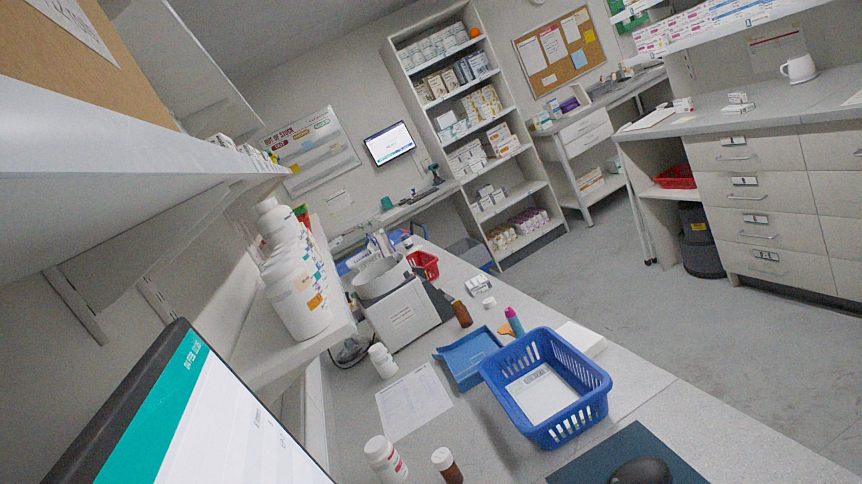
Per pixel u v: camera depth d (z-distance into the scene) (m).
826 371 1.701
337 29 3.391
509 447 0.819
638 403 0.773
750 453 0.610
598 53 4.304
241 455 0.311
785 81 1.977
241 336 0.850
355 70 3.727
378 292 1.336
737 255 2.198
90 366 0.440
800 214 1.795
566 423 0.801
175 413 0.273
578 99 3.959
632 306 2.627
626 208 3.938
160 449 0.237
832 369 1.697
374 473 0.926
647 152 2.617
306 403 0.913
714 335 2.127
